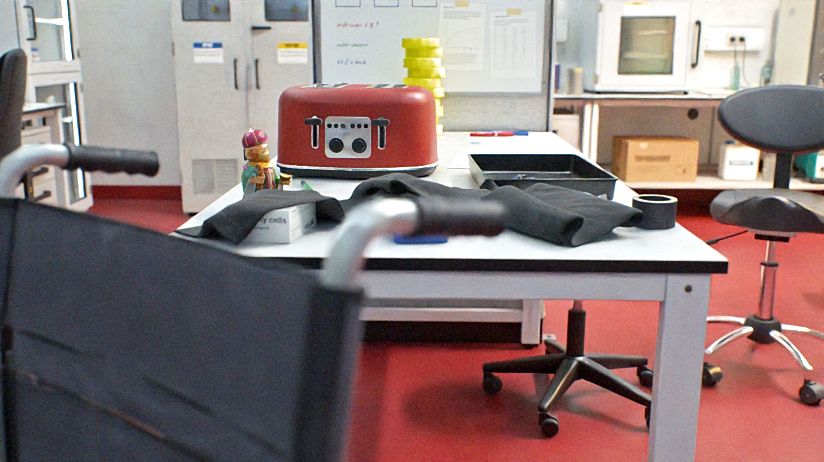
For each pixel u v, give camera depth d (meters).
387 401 2.369
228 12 5.024
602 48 4.472
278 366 0.525
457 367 2.619
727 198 2.564
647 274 1.089
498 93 2.614
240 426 0.561
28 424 0.770
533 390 2.446
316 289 0.467
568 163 1.785
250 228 1.130
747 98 2.611
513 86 2.610
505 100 2.637
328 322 0.462
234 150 4.748
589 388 2.461
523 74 2.600
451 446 2.105
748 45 4.984
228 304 0.567
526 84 2.607
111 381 0.679
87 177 4.509
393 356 2.710
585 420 2.252
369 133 1.671
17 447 0.786
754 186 4.633
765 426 2.219
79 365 0.706
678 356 1.113
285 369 0.520
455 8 2.559
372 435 2.163
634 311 3.171
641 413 2.295
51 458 0.757
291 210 1.158
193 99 4.686
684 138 4.812
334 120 1.673
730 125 2.609
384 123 1.646
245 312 0.551
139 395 0.656
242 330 0.555
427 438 2.147
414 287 1.102
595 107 4.458
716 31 4.971
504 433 2.176
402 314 2.757
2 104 2.773
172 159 5.329
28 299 0.740
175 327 0.616
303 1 4.996
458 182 1.676
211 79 4.657
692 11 4.413
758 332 2.547
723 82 5.113
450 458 2.044
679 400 1.128
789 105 2.570
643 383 2.470
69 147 0.788
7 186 0.747
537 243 1.165
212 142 4.741
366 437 2.152
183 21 4.585
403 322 2.821
